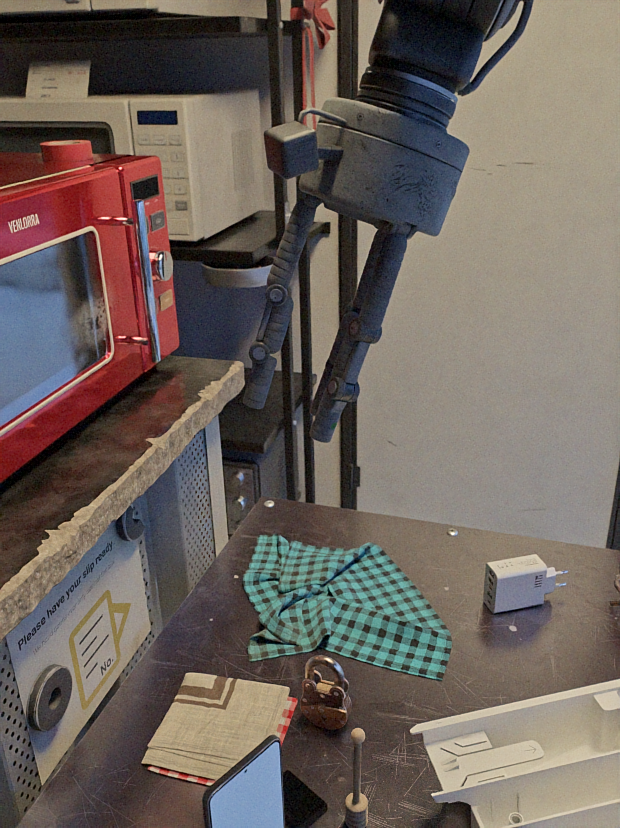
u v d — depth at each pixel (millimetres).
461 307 2033
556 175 1840
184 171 1615
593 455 2095
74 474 834
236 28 1477
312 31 1900
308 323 2015
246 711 825
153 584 1089
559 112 1785
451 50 471
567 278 1928
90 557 849
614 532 2168
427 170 476
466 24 475
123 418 960
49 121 1660
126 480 828
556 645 917
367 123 468
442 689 858
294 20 1728
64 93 1670
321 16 1749
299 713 832
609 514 2152
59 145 966
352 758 778
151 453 878
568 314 1962
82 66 1660
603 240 1868
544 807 674
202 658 911
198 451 1103
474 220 1934
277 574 1040
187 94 1693
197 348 2356
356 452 2298
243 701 837
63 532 735
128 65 2064
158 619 1116
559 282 1937
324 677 879
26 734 769
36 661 771
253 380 551
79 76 1661
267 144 451
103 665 901
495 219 1919
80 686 857
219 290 2255
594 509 2158
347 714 797
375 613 944
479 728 714
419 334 2096
